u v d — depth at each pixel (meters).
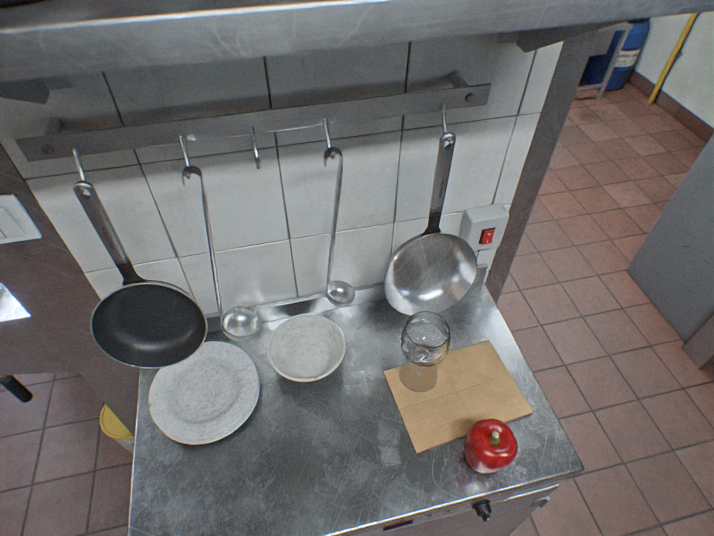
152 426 0.871
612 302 2.202
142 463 0.826
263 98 0.671
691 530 1.569
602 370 1.965
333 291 0.895
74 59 0.332
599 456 1.729
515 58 0.718
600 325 2.116
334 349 0.946
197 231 0.819
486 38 0.684
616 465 1.711
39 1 0.340
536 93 0.774
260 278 0.944
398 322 1.028
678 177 2.834
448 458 0.835
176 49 0.342
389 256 0.987
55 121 0.615
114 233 0.656
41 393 1.884
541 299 2.212
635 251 2.422
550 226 2.544
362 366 0.956
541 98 0.784
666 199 2.696
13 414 1.825
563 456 0.838
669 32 3.194
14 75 0.330
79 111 0.625
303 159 0.762
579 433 1.786
